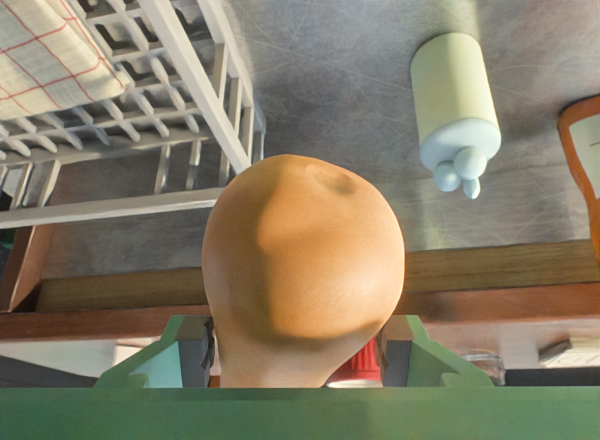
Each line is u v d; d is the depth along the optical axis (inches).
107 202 18.54
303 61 16.24
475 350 22.64
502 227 21.06
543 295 17.93
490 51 15.73
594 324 17.87
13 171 22.99
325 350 4.68
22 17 13.75
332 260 4.35
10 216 19.43
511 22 14.66
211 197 17.46
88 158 20.35
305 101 18.10
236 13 14.50
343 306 4.40
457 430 3.58
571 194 21.03
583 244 20.12
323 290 4.30
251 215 4.56
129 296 24.04
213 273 4.78
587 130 17.12
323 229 4.50
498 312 18.02
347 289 4.38
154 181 23.65
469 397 3.93
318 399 3.90
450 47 14.77
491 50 15.69
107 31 15.20
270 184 4.72
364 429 3.58
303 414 3.73
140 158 21.80
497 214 21.39
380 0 14.01
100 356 25.36
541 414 3.74
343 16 14.55
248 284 4.48
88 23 14.31
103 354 24.81
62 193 24.90
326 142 20.47
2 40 14.49
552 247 20.36
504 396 3.95
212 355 5.97
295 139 20.31
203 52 15.94
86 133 20.13
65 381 85.29
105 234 25.94
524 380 115.23
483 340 20.61
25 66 15.46
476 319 18.10
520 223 20.96
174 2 13.59
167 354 5.20
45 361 27.08
